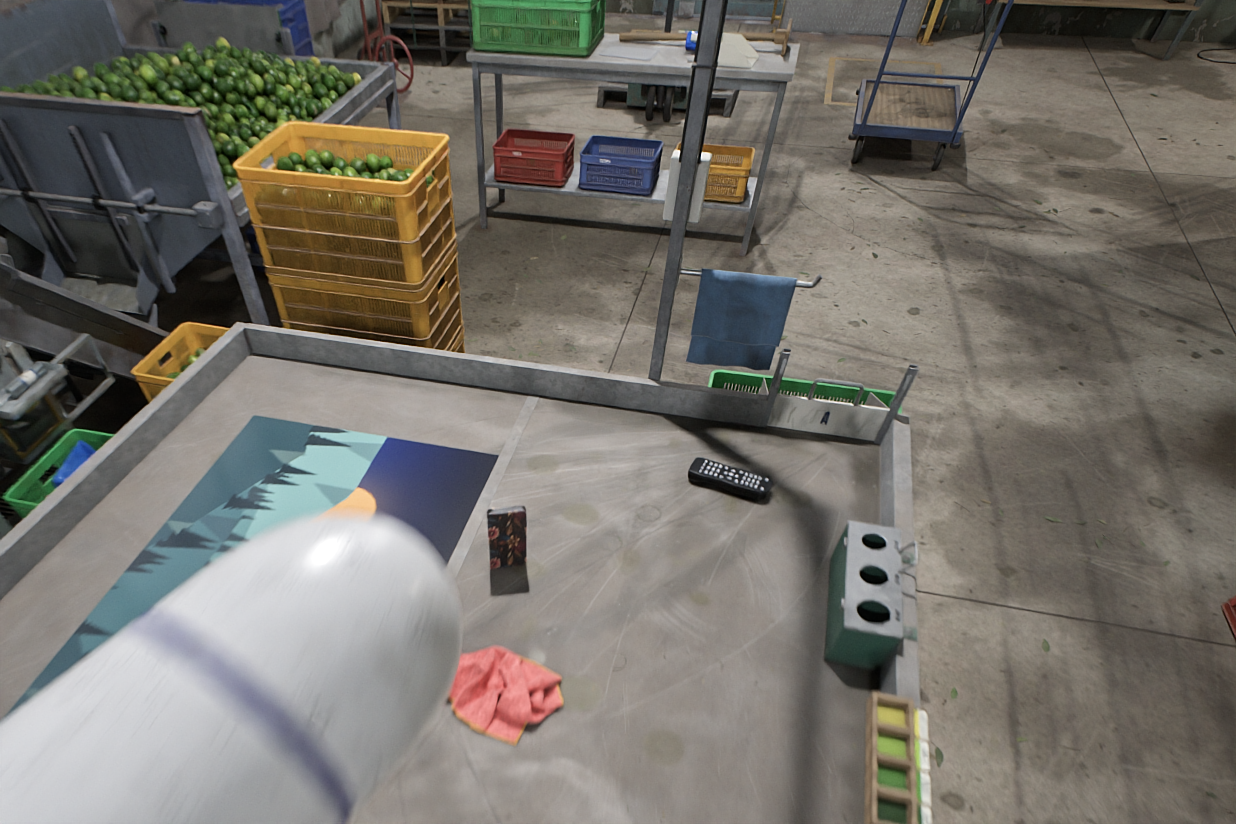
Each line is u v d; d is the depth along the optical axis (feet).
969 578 7.786
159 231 8.595
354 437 5.598
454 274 8.188
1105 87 16.330
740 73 10.160
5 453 7.545
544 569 4.744
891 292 11.323
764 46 10.708
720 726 4.010
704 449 5.430
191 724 0.735
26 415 7.920
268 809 0.781
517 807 3.752
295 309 7.969
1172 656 7.117
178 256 8.801
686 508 5.055
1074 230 12.377
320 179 6.729
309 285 7.665
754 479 5.066
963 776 6.411
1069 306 10.955
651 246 12.405
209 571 0.856
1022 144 14.573
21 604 4.665
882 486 5.075
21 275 7.103
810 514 4.990
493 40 10.695
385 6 17.553
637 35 10.888
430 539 4.919
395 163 7.550
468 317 11.181
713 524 4.955
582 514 5.043
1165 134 14.690
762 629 4.406
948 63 17.535
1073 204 12.954
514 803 3.766
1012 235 12.326
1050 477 8.705
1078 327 10.611
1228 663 7.050
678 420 5.644
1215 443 8.997
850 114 15.747
